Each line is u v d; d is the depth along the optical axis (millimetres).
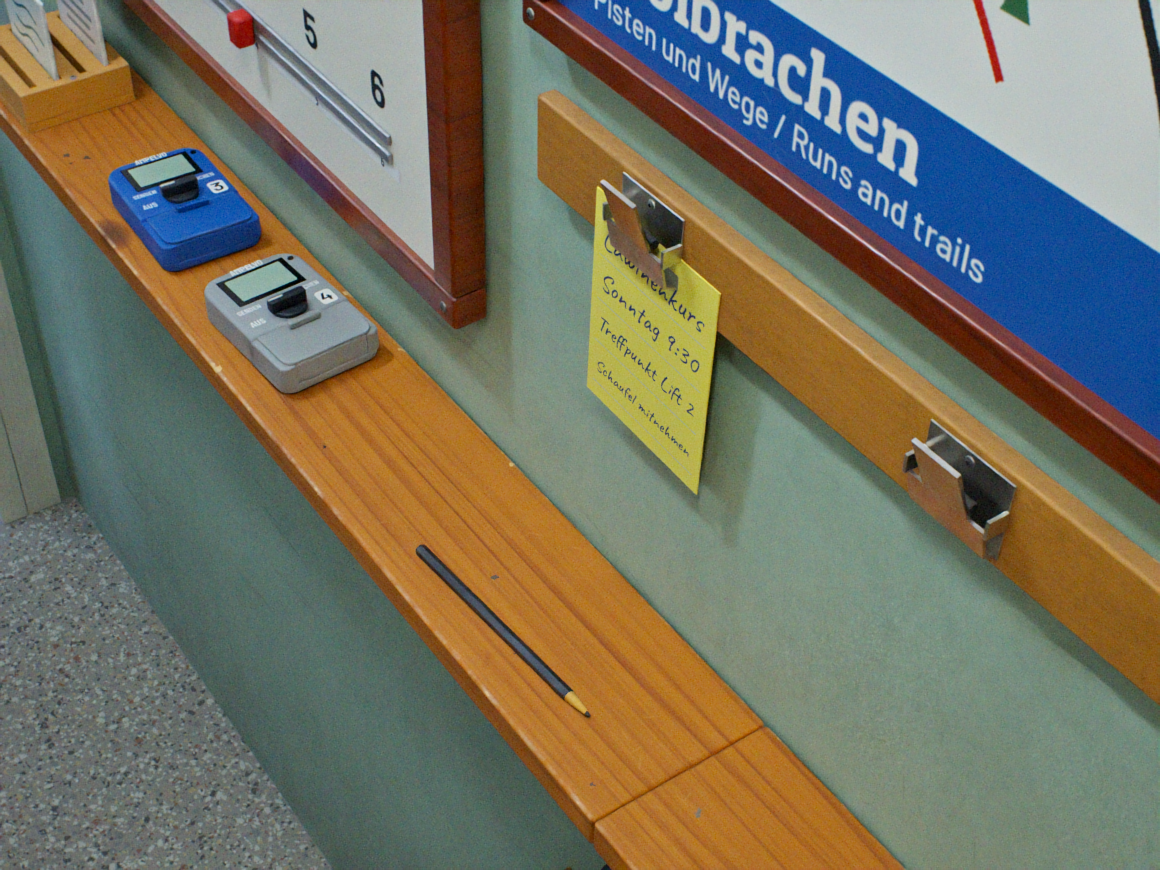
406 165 1040
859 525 820
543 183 921
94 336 1951
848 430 773
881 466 763
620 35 812
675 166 835
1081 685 728
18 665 2180
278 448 1128
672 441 909
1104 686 716
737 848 907
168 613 2185
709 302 826
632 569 1040
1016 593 741
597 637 1011
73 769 2066
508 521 1079
